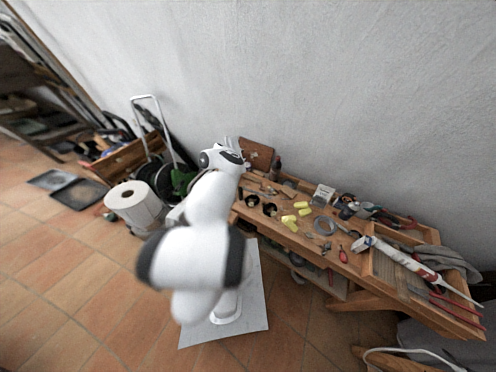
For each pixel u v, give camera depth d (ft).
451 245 3.759
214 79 3.586
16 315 5.116
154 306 4.995
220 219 1.200
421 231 3.625
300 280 5.004
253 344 4.580
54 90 7.204
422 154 2.830
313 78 2.729
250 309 2.800
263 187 3.906
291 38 2.569
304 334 4.709
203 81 3.763
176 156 6.901
